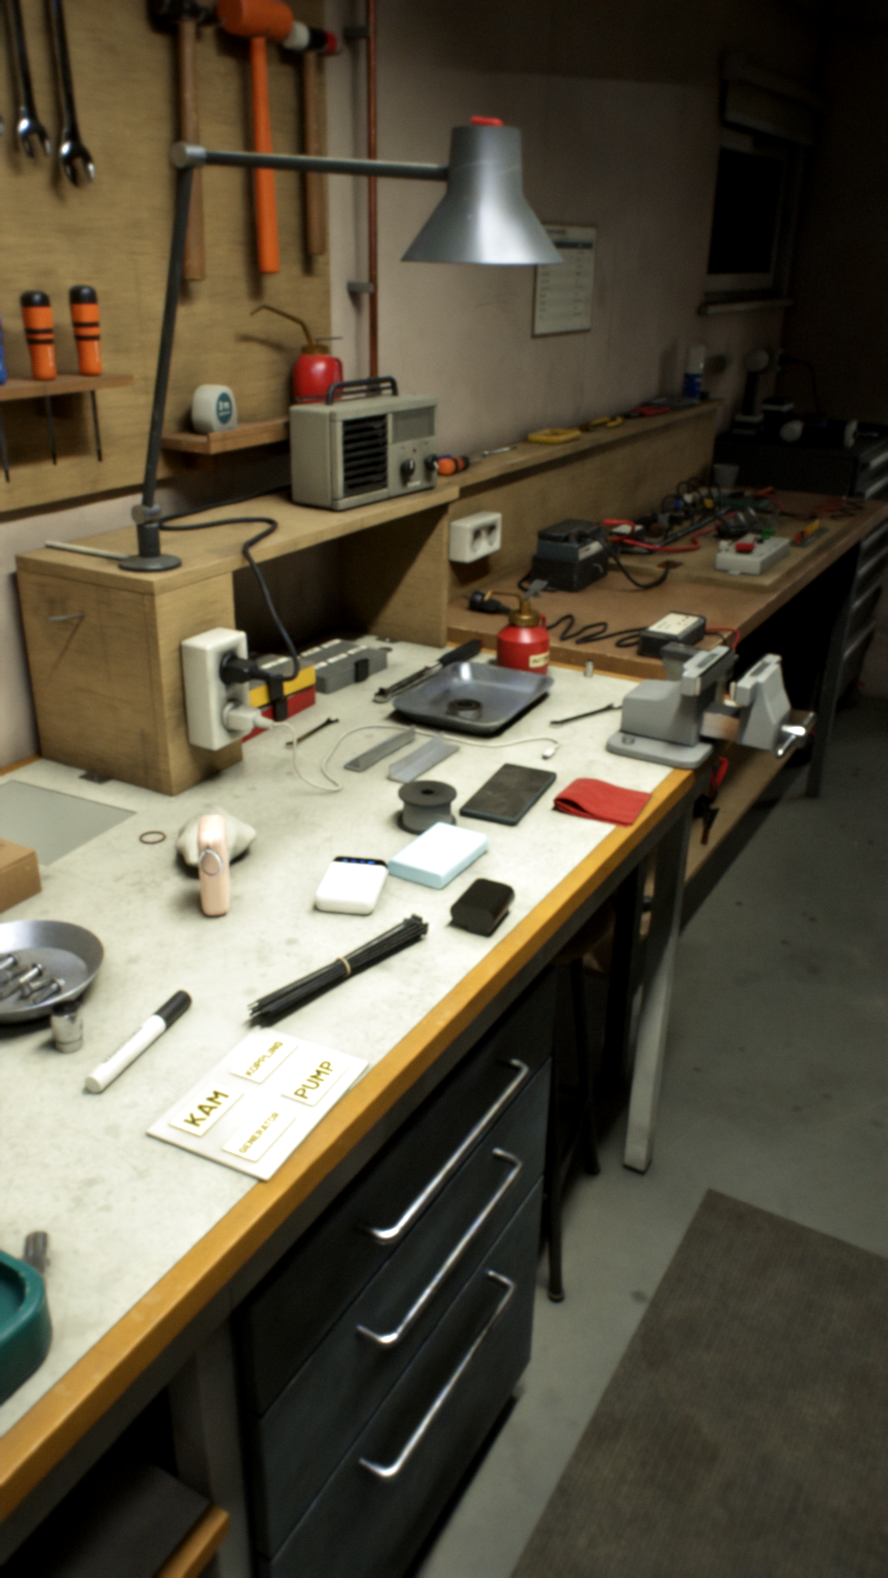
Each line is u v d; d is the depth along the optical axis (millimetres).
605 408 2912
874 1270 1902
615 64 2538
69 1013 952
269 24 1514
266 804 1404
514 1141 1373
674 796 1471
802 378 4126
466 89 2064
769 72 3235
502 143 990
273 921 1159
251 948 1114
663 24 2702
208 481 1712
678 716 1539
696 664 1517
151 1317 728
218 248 1599
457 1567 1468
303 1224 960
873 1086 2332
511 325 2398
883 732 4081
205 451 1544
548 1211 1797
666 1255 1930
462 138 993
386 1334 1096
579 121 2454
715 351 3536
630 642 1990
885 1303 1842
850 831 3371
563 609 2197
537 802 1420
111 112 1395
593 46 2434
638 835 1375
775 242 3914
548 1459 1601
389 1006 1031
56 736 1491
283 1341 976
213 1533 951
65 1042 961
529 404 2548
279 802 1410
